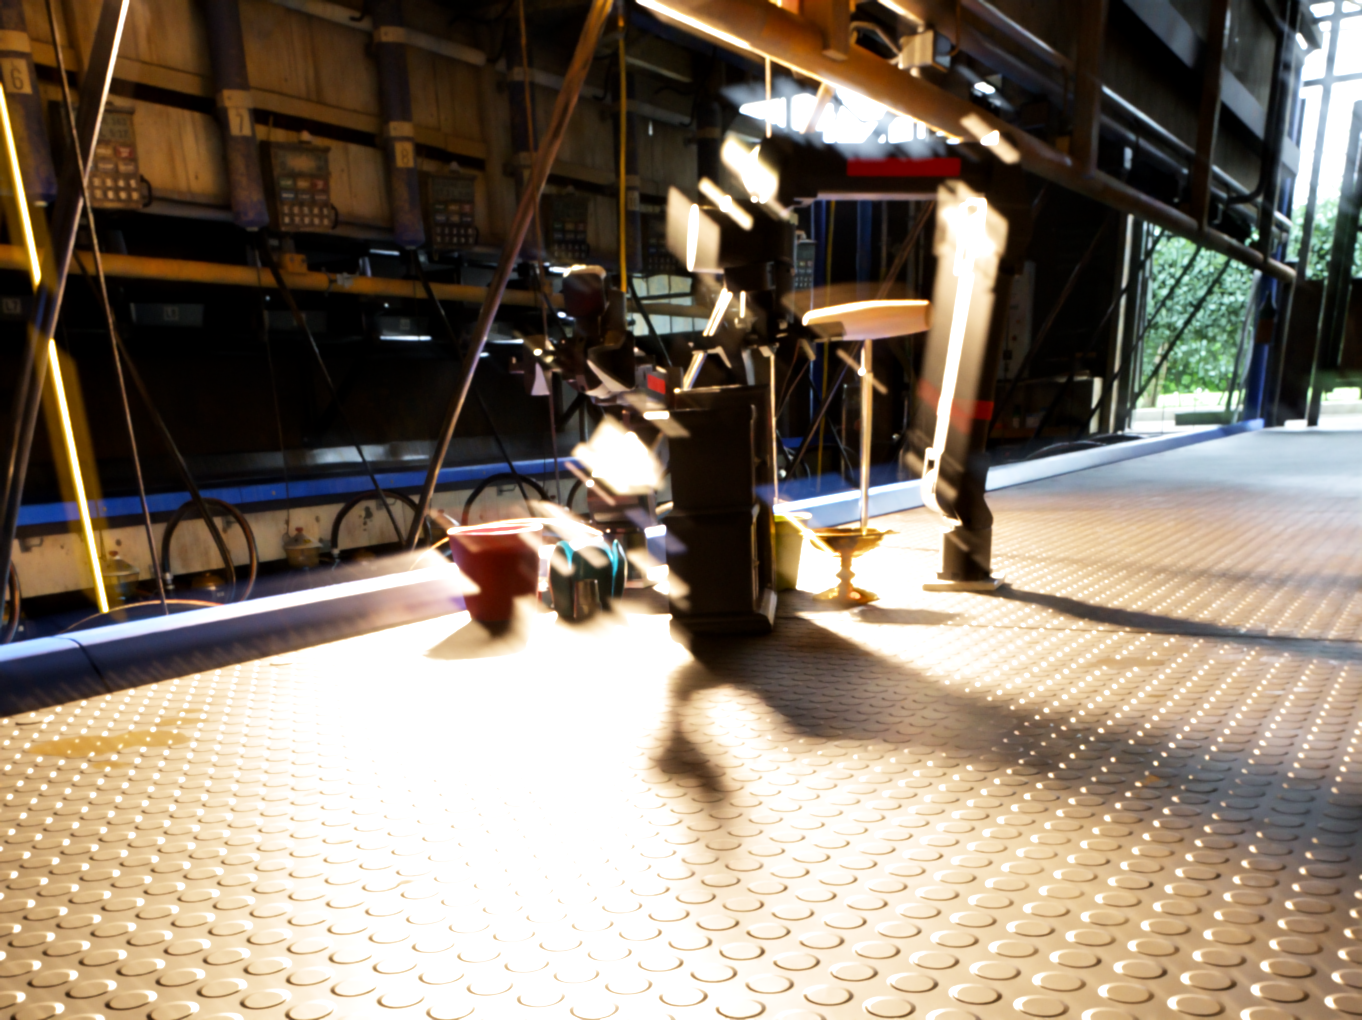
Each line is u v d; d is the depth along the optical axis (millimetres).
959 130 2427
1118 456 4276
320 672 1206
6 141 2264
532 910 596
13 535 1579
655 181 6164
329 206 4217
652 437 1784
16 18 3299
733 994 501
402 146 4506
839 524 2448
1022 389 7575
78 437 5703
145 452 6001
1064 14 3139
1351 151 6037
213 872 668
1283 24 4669
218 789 824
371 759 881
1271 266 5677
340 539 4791
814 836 681
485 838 703
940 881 609
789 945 544
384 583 1483
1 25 3286
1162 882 595
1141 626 1248
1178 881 596
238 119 3921
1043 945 533
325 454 6890
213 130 4081
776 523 1549
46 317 1431
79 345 5493
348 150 4556
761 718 947
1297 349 6411
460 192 4726
